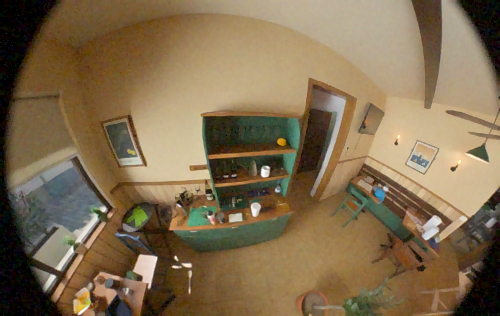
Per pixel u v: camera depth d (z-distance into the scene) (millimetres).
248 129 938
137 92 528
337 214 1762
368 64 733
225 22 490
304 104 995
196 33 480
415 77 419
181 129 796
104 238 371
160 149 803
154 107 638
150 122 674
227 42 581
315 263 1011
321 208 1957
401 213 1010
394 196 1278
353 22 327
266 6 390
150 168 840
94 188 441
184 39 477
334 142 1651
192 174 1015
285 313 499
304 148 2791
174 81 609
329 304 492
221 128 868
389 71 631
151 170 852
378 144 1732
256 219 917
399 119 1183
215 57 618
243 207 1028
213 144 911
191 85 668
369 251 927
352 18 299
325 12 341
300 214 1862
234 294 694
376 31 292
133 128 631
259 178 980
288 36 640
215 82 712
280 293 714
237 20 501
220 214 840
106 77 342
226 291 714
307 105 996
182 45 496
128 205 826
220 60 640
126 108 537
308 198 2250
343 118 1398
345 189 2420
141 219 750
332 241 1273
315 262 1024
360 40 461
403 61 371
